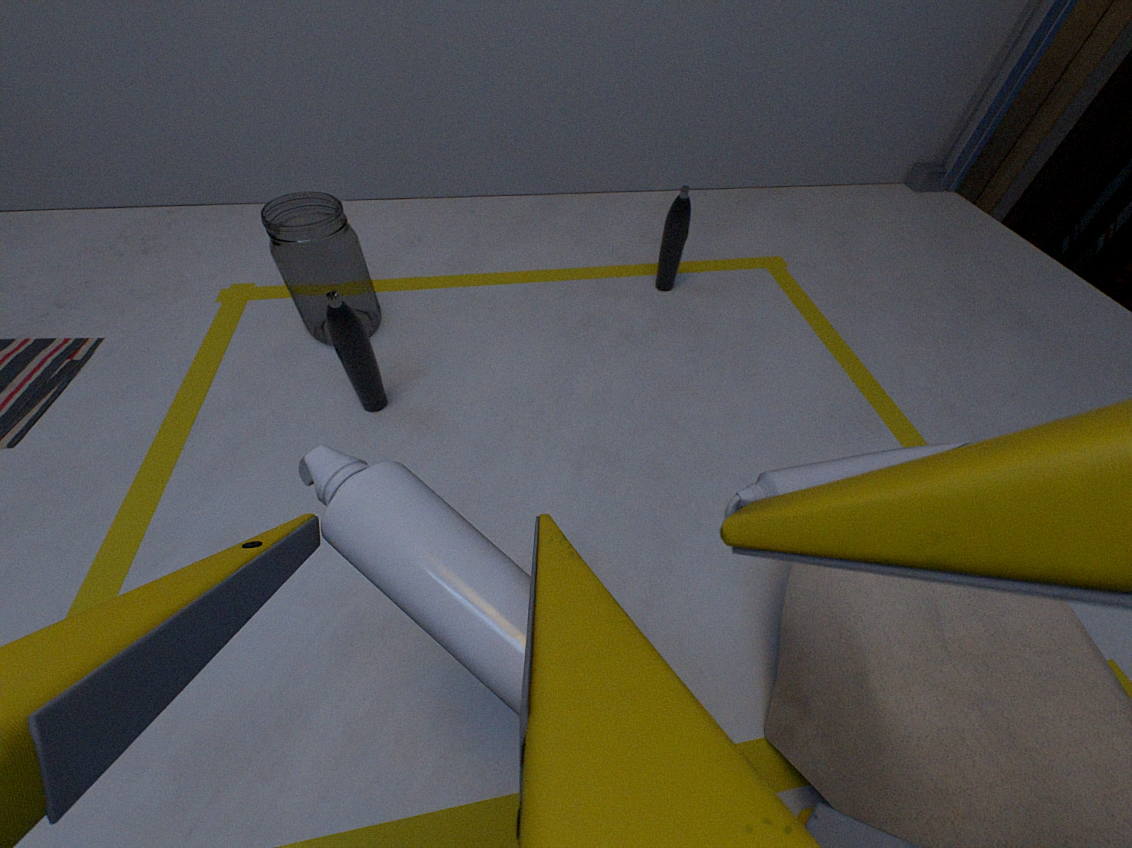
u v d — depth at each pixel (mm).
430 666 321
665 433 461
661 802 58
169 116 612
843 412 491
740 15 636
